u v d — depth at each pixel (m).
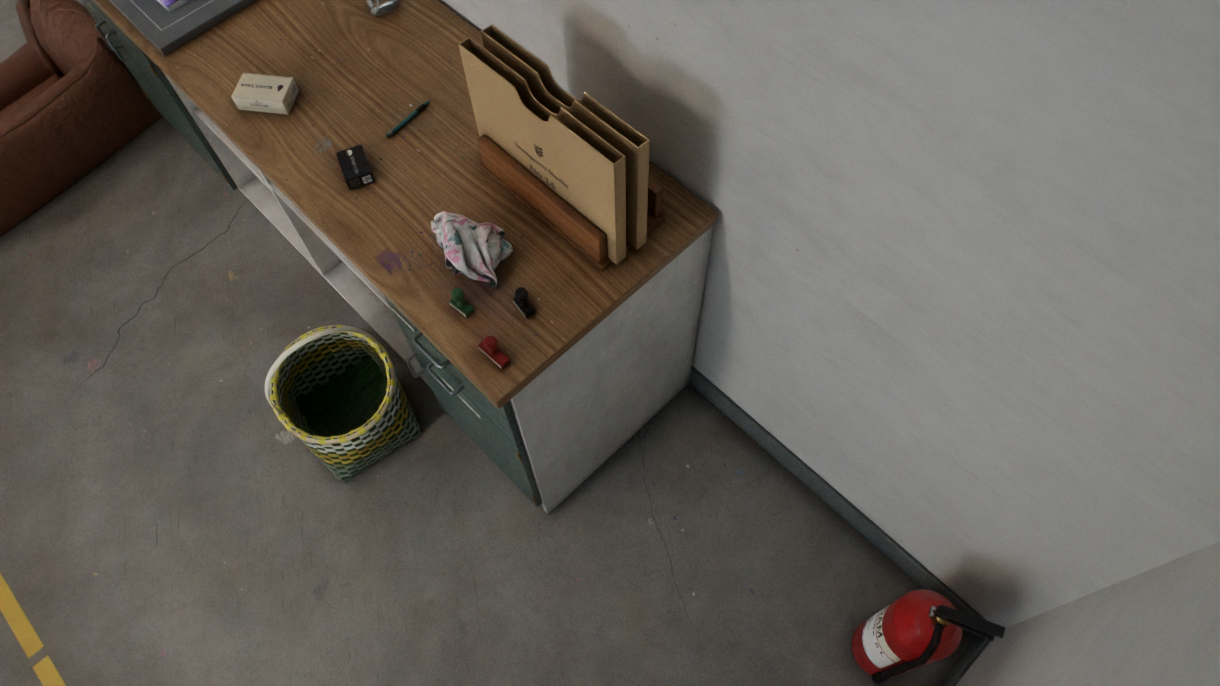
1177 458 1.260
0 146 2.731
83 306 2.763
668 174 1.857
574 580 2.296
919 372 1.631
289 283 2.781
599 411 2.109
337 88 1.987
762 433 2.389
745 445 2.466
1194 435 1.205
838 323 1.735
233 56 2.051
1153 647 1.214
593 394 1.991
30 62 3.163
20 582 2.333
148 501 2.437
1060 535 1.629
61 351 2.684
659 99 1.687
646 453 2.463
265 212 2.801
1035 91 1.038
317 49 2.052
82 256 2.860
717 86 1.518
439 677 2.187
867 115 1.285
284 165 1.880
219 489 2.448
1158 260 1.062
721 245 1.888
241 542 2.372
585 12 1.680
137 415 2.569
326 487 2.442
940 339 1.513
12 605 2.303
